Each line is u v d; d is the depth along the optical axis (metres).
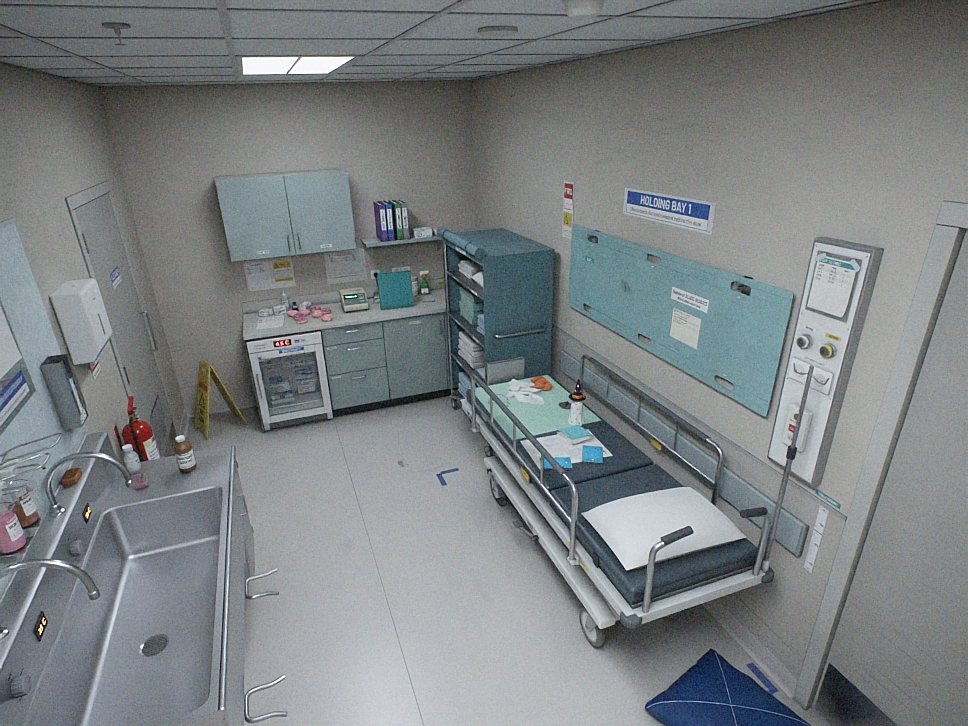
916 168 1.730
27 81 2.749
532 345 4.139
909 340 1.823
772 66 2.137
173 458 2.848
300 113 4.595
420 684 2.686
